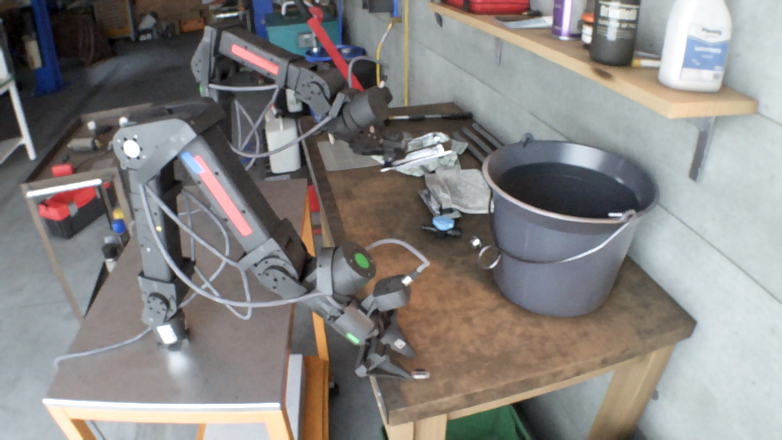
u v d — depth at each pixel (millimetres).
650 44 839
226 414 681
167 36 8466
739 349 726
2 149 3349
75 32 6695
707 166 760
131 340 765
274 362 744
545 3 1154
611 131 1008
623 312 857
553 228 746
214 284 909
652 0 805
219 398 680
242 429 1240
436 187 1224
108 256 1959
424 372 746
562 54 806
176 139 543
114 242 2056
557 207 1005
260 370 730
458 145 1488
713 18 576
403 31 2379
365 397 1726
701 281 808
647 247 948
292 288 655
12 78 3288
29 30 5093
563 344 796
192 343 775
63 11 7613
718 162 734
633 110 926
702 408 820
